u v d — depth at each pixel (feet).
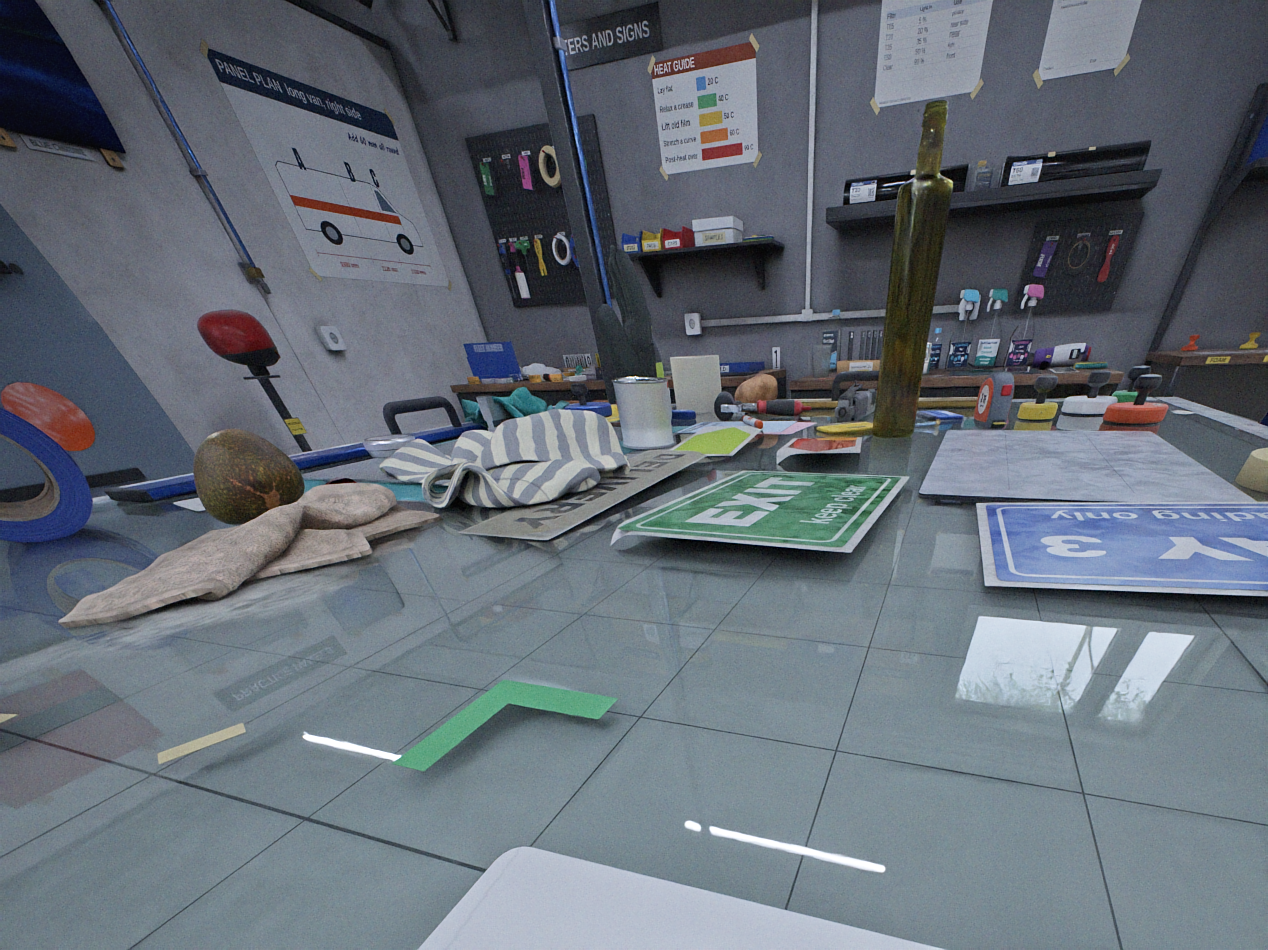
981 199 6.123
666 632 0.965
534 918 0.433
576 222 3.869
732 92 6.591
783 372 8.412
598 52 6.699
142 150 5.381
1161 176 6.028
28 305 4.215
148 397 4.931
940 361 7.846
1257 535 1.087
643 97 6.865
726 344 8.550
